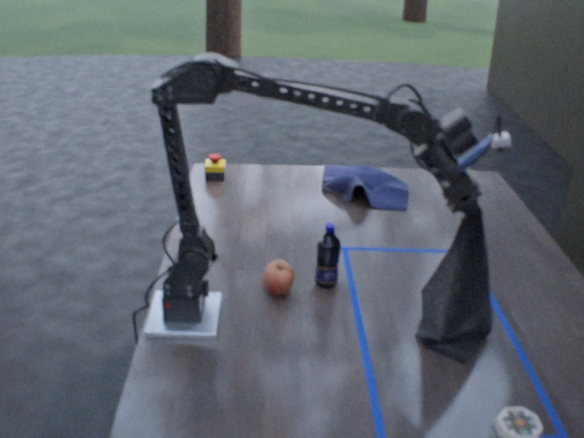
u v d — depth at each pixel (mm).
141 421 1035
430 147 1077
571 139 4379
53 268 2926
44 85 6198
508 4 5734
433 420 1051
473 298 1182
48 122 5034
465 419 1052
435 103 5826
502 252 1611
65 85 6185
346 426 1039
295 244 1626
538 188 3996
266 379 1147
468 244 1159
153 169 4103
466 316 1196
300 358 1205
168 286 1230
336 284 1454
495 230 1728
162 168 4122
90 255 3052
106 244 3159
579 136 4242
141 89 6019
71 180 3912
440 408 1079
